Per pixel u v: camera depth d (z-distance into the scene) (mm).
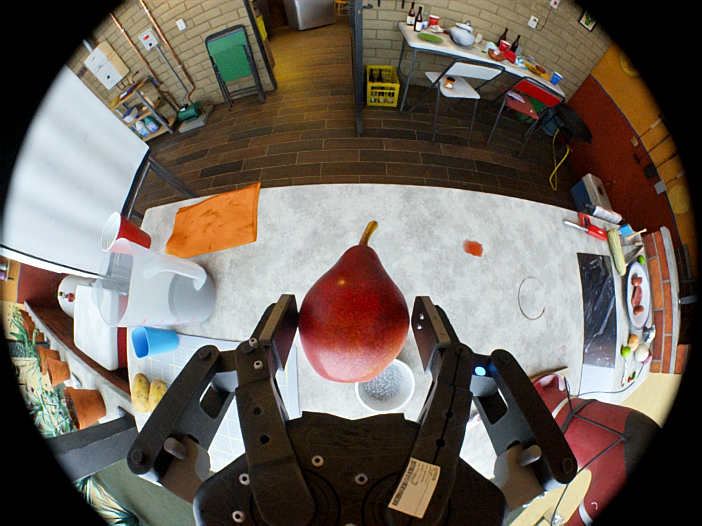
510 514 758
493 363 64
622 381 273
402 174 1453
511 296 376
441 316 98
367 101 1584
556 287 373
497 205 420
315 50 1988
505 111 1641
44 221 186
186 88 1430
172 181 821
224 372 68
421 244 406
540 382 312
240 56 1198
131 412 368
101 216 431
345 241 413
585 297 357
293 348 371
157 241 437
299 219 427
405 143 1519
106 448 198
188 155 1632
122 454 242
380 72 1532
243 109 1725
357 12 574
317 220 424
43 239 190
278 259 411
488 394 67
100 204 416
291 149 1544
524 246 397
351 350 92
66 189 252
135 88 1001
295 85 1769
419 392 348
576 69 734
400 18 971
